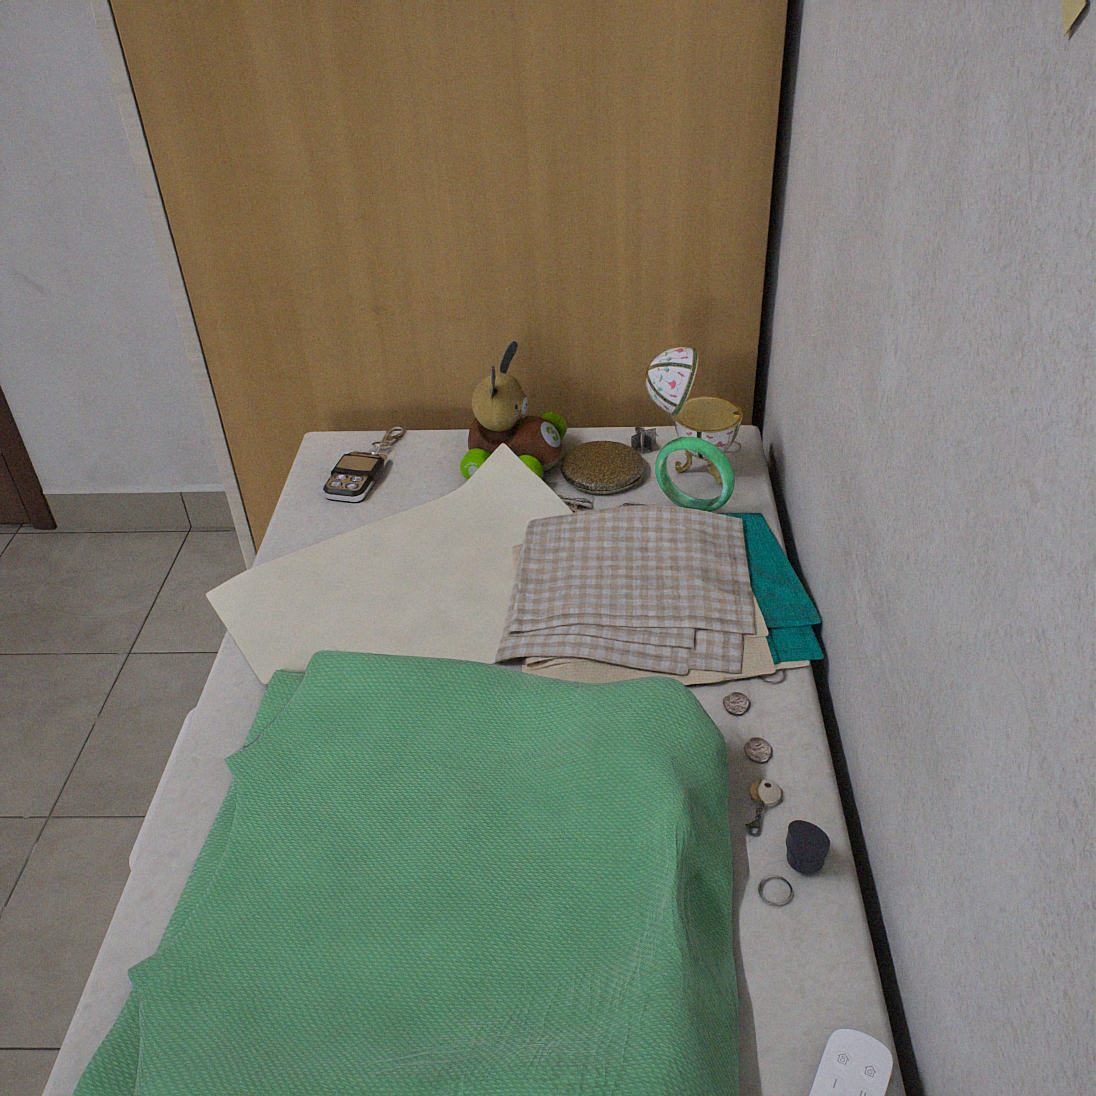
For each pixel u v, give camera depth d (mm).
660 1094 491
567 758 660
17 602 2274
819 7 799
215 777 715
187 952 602
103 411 2291
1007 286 433
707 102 905
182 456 2358
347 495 953
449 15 868
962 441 489
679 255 989
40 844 1783
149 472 2386
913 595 570
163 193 962
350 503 957
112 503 2429
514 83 899
